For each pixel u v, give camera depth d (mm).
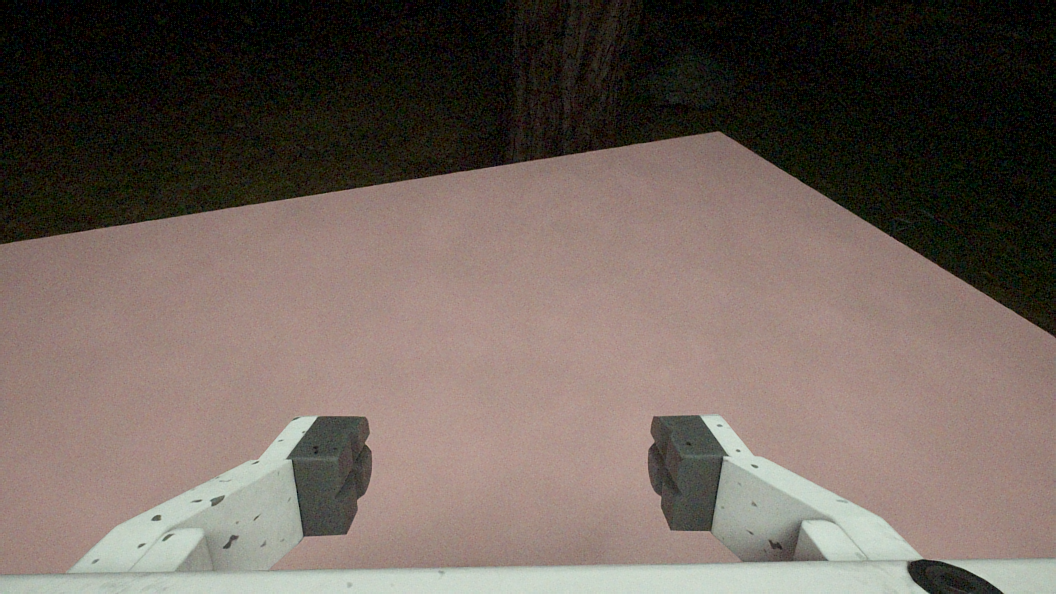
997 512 262
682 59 3073
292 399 283
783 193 519
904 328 369
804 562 54
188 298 339
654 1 5149
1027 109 3657
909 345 355
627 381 311
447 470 257
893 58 4541
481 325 339
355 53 3394
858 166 2668
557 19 1277
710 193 507
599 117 1481
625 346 334
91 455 250
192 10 3794
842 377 327
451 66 3458
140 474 244
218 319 326
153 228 396
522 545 232
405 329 331
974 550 245
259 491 77
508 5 1362
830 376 327
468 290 366
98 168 2096
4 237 1709
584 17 1260
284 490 81
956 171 2709
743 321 362
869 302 389
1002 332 373
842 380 325
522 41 1365
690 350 336
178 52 3269
